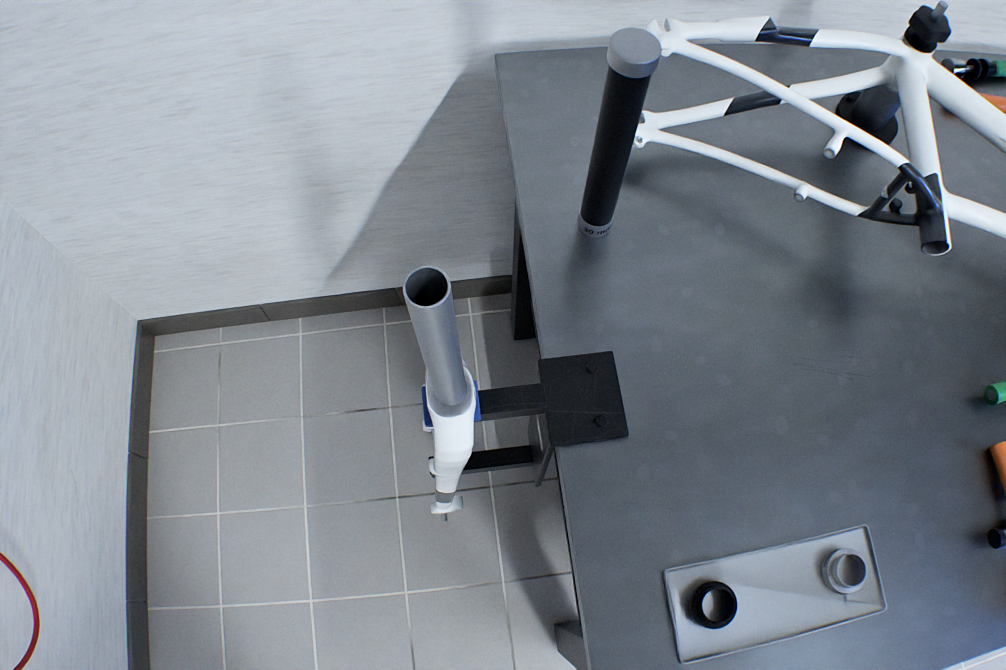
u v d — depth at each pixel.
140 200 1.069
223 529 1.379
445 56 0.889
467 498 1.421
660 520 0.611
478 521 1.402
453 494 0.757
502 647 1.302
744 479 0.627
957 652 0.556
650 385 0.663
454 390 0.535
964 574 0.587
